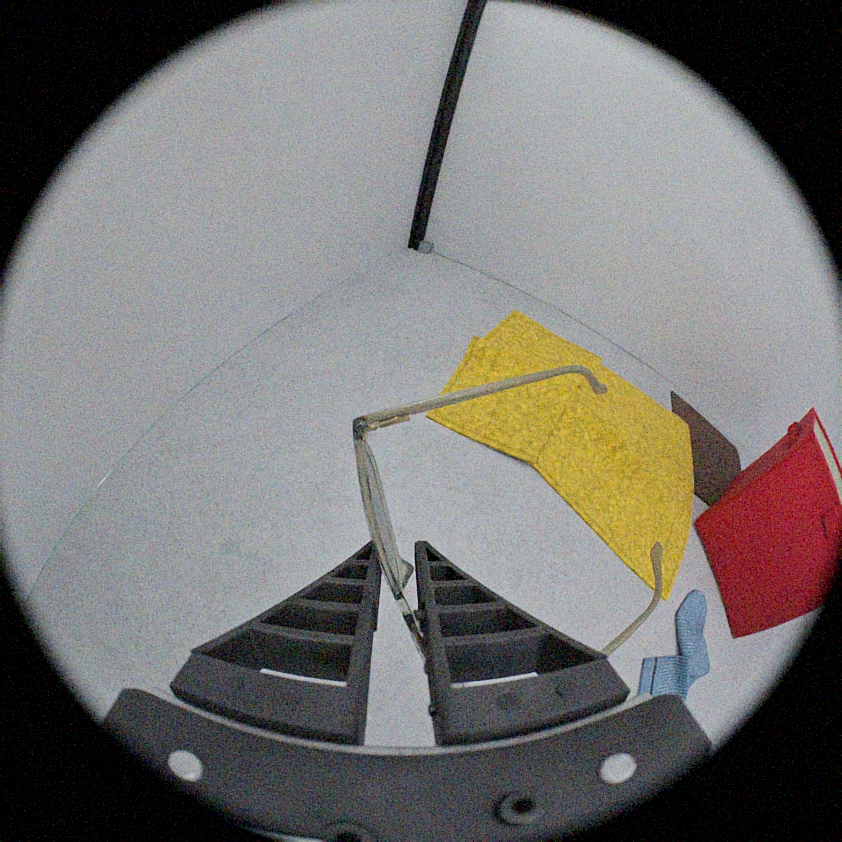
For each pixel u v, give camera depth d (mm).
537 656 64
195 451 337
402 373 479
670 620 298
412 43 264
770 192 210
